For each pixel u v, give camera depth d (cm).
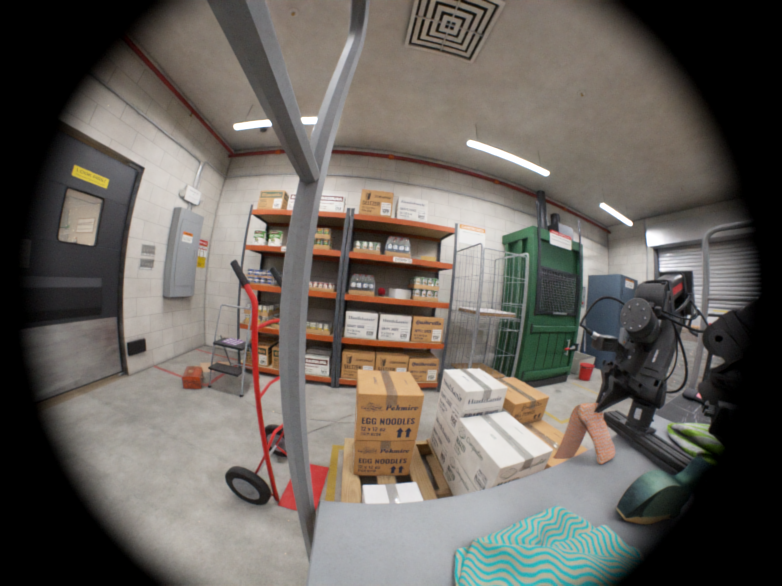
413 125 234.7
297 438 19.2
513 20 72.5
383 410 95.3
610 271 361.4
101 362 95.6
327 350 272.5
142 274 145.1
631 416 27.0
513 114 173.9
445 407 120.3
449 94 169.7
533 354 254.1
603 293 312.1
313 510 20.1
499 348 310.0
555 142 192.7
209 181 235.9
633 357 23.7
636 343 23.9
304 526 19.2
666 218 210.7
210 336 276.6
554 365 260.4
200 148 192.6
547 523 14.3
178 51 81.3
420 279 253.0
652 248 239.5
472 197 319.8
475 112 189.1
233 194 276.9
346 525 17.9
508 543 13.0
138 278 139.8
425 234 296.9
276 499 73.0
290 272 18.9
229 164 272.8
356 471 94.8
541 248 257.2
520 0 58.1
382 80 160.5
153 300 164.3
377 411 94.9
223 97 153.0
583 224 353.9
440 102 184.9
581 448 67.3
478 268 313.5
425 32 97.8
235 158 274.2
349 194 298.7
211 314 276.7
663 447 18.0
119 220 109.9
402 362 250.6
